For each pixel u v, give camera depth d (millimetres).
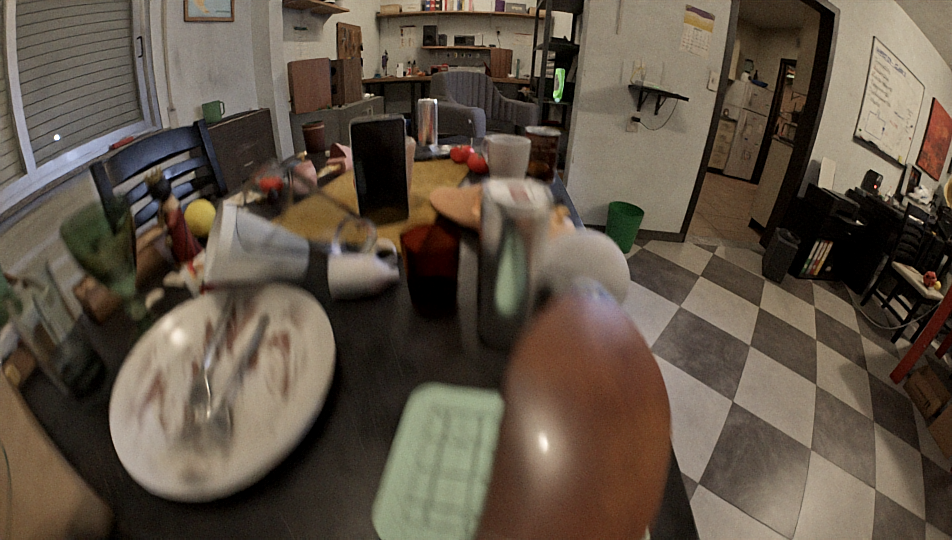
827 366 1165
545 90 2199
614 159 1892
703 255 2062
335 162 685
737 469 818
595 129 1795
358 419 230
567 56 2458
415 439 217
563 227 395
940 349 1026
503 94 3383
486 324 294
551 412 145
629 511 109
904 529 360
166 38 797
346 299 349
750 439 908
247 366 242
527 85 3339
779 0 2158
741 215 2884
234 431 188
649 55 1528
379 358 284
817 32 1407
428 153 800
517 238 238
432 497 181
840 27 1146
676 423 1002
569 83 2163
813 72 1491
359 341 299
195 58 1036
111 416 141
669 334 1395
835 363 1175
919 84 1110
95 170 402
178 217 338
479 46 3418
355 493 180
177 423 176
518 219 230
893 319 1471
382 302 350
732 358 1259
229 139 1312
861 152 1636
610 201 2047
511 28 3442
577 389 154
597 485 118
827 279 1897
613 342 181
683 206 2044
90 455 119
